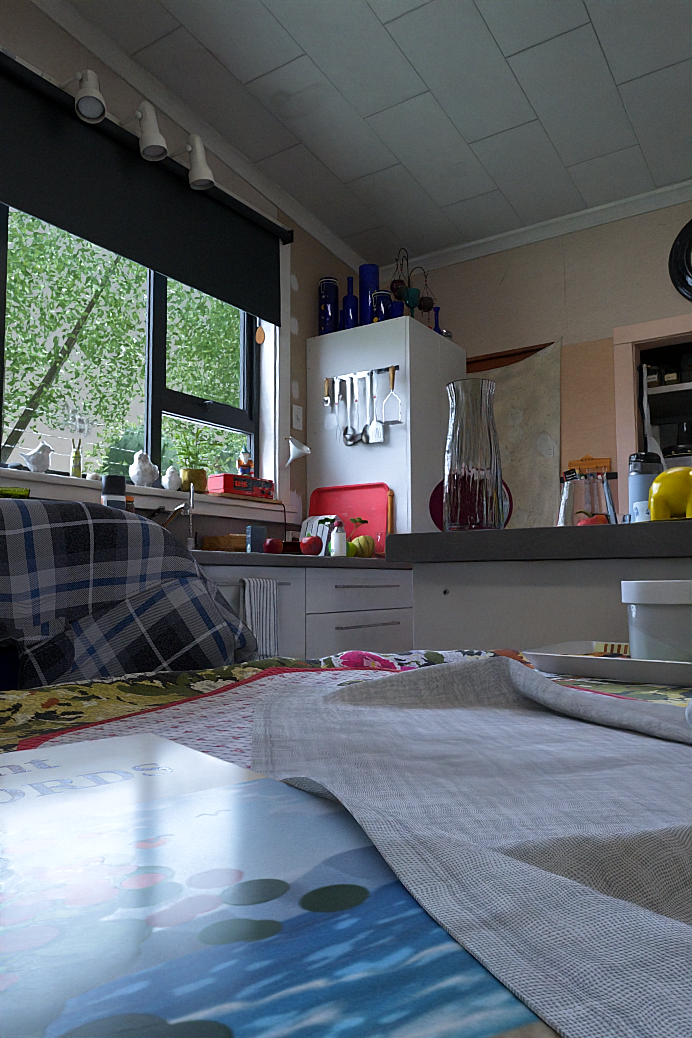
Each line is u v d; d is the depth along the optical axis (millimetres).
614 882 198
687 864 201
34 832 190
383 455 3293
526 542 888
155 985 118
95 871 164
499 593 930
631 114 2816
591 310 3428
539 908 141
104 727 453
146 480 2685
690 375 3916
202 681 624
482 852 163
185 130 2966
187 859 171
